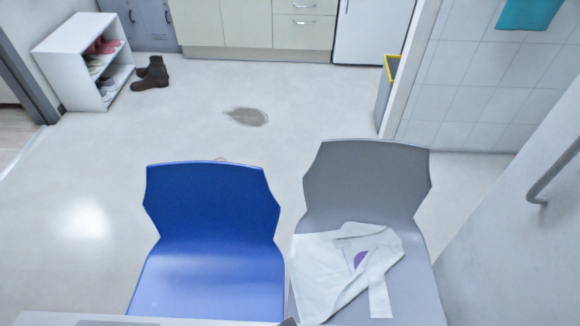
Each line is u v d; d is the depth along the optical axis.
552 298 0.617
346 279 1.035
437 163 2.015
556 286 0.609
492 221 0.810
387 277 1.042
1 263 1.520
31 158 1.986
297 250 1.077
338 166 1.044
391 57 2.056
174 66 2.747
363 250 1.109
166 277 1.022
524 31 1.502
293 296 0.970
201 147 2.077
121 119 2.255
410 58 1.631
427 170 1.001
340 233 1.138
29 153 2.015
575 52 1.567
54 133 2.145
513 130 1.941
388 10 2.412
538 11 1.345
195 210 1.028
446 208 1.781
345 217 1.166
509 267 0.741
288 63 2.812
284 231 1.664
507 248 0.750
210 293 1.002
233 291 1.005
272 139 2.141
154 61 2.474
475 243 0.880
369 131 2.213
